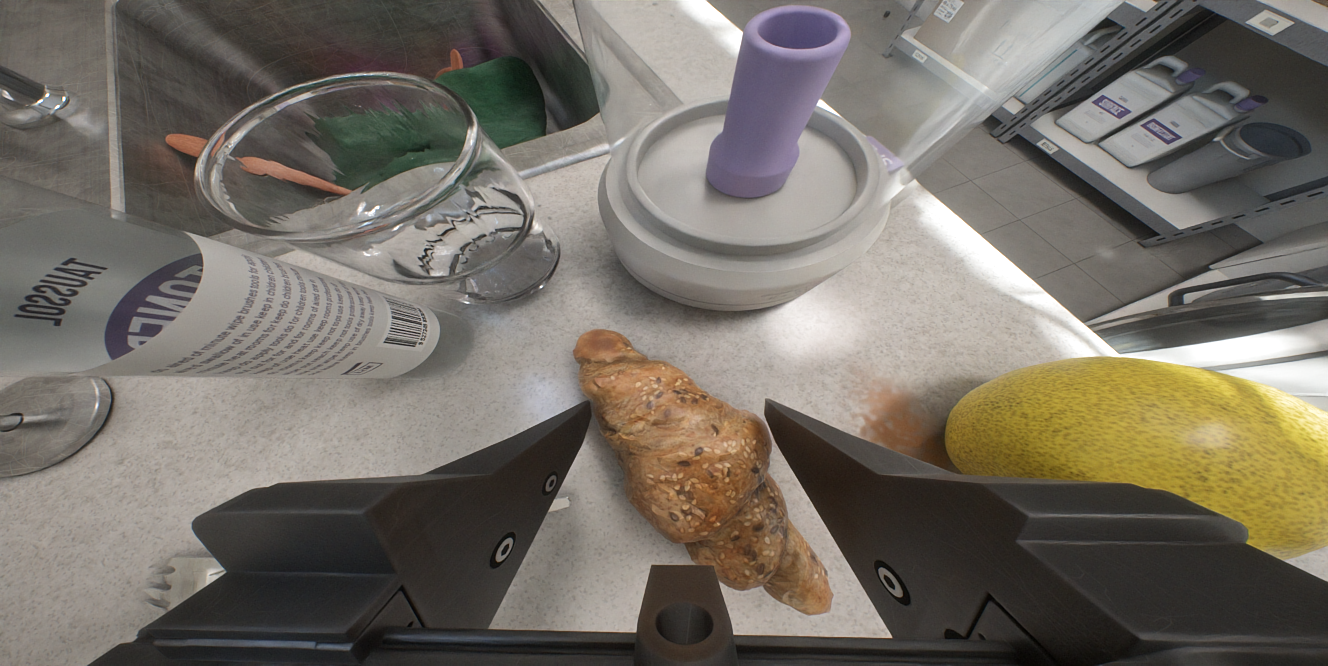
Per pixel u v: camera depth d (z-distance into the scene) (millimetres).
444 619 53
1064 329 149
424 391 149
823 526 126
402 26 362
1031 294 155
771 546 93
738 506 93
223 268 69
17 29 253
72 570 129
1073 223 1166
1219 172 970
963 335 150
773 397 143
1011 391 103
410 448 141
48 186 196
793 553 102
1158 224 1069
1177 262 1103
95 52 240
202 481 139
